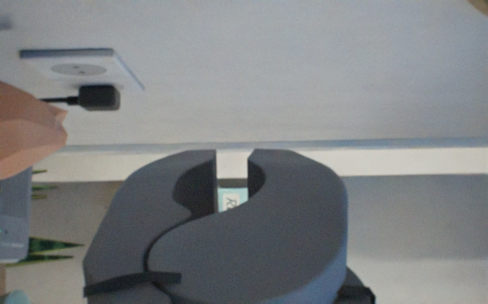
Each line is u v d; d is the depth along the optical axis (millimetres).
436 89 791
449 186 2471
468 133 1246
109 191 2481
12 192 740
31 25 498
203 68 654
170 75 684
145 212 175
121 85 687
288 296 138
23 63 619
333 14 485
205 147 1317
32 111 469
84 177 2317
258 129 1130
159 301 136
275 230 164
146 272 143
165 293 141
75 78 653
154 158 2322
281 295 137
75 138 1208
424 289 2429
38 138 469
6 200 721
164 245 158
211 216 172
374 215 2461
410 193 2469
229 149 1317
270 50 588
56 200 2479
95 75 636
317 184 191
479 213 2458
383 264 2441
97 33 523
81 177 2317
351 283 164
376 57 622
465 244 2446
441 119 1049
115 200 183
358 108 923
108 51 568
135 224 169
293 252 154
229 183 2480
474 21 510
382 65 656
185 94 792
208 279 143
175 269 148
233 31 525
